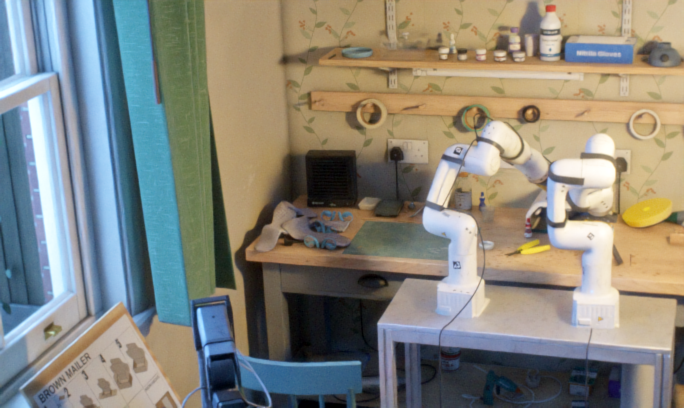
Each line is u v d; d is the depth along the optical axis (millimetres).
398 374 4353
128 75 3038
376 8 4161
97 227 3219
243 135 4000
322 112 4350
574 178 3215
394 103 4237
